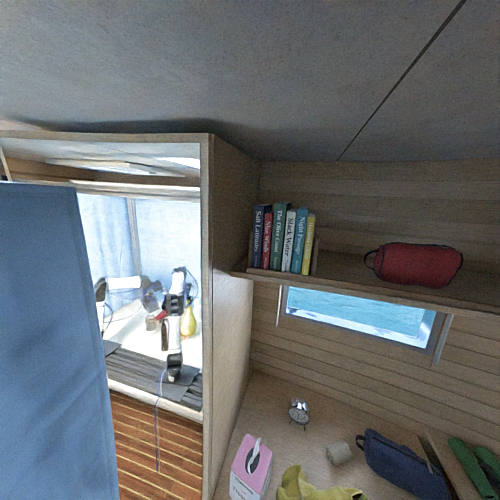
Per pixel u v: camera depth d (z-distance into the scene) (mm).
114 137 460
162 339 574
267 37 199
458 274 709
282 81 269
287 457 844
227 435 835
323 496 678
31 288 187
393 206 795
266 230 587
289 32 193
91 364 249
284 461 832
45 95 382
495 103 324
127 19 194
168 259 500
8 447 193
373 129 435
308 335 1051
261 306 1109
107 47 234
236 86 288
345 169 826
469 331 813
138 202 483
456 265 536
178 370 588
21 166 547
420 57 222
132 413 692
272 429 930
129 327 598
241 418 964
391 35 195
